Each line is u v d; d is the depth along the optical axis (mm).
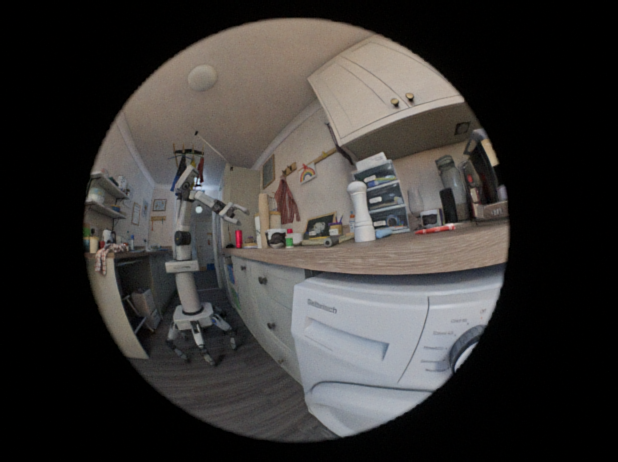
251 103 792
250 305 678
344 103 391
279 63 381
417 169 421
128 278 487
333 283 206
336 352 126
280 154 1461
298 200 1209
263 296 482
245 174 1769
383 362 71
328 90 434
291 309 329
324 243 237
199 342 419
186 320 504
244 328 1023
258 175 1917
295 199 1244
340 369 115
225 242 1491
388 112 252
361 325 118
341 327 138
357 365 93
